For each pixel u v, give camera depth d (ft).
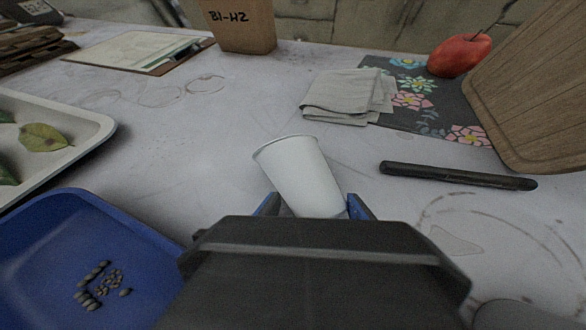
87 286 0.440
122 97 0.951
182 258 0.227
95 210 0.552
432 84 0.871
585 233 0.462
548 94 0.499
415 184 0.567
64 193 0.495
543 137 0.494
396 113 0.762
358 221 0.254
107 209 0.455
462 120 0.717
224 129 0.764
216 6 0.927
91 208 0.551
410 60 1.016
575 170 0.442
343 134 0.711
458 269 0.195
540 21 0.549
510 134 0.580
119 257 0.475
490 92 0.675
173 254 0.384
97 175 0.654
